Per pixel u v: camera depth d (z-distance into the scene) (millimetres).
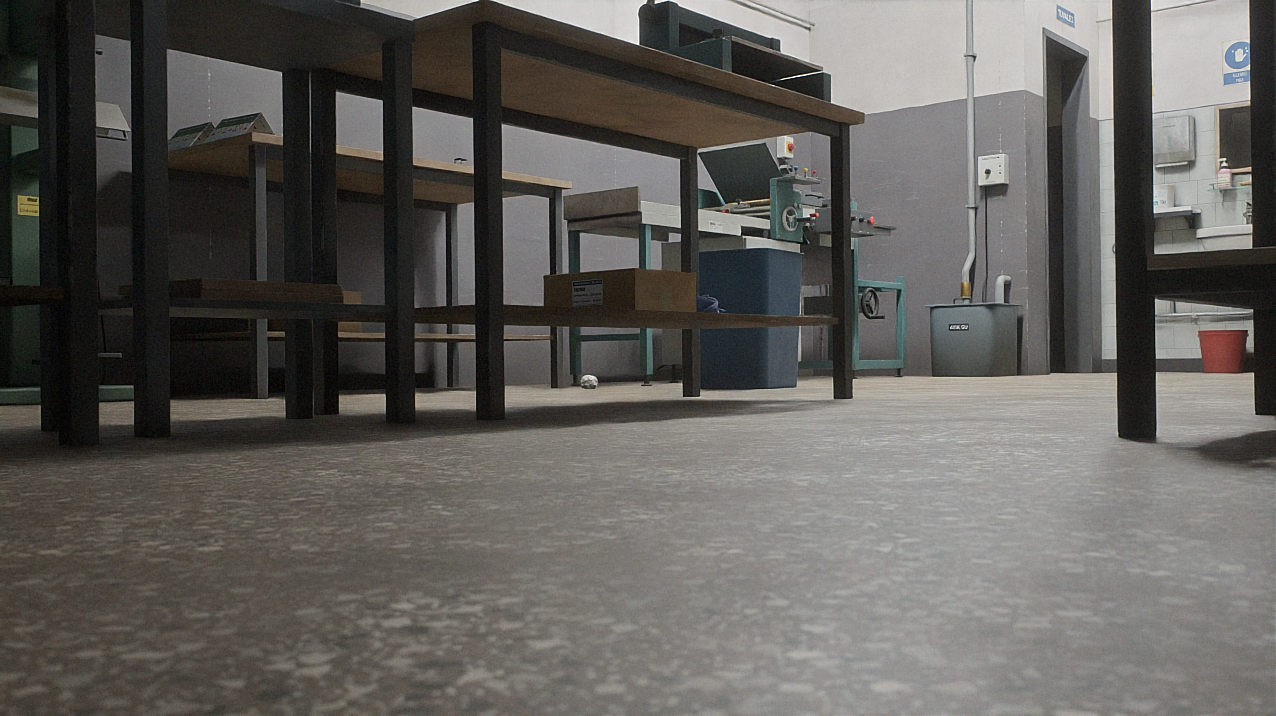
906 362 7476
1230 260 1516
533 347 5936
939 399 3133
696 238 3611
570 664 428
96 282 1690
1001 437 1618
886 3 7559
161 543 734
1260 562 623
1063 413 2284
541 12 6009
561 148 6107
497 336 2275
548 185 4921
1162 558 639
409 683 405
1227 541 695
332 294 2149
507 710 373
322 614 519
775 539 721
